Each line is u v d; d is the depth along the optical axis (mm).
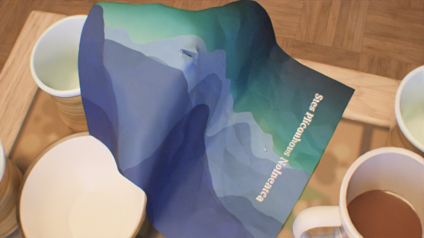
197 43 474
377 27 1413
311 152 552
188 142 508
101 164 545
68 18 539
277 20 1450
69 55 569
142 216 487
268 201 532
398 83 578
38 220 519
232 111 549
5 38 1515
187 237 510
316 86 584
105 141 500
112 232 530
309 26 1433
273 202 532
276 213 527
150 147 448
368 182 483
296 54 1400
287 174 542
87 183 549
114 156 477
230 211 523
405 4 1437
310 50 1401
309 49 1403
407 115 532
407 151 438
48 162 529
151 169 449
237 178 541
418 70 478
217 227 514
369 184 486
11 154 585
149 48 469
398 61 1364
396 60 1366
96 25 484
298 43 1413
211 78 501
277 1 1477
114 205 542
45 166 528
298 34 1425
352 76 586
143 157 444
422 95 504
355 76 586
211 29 493
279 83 586
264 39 568
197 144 520
